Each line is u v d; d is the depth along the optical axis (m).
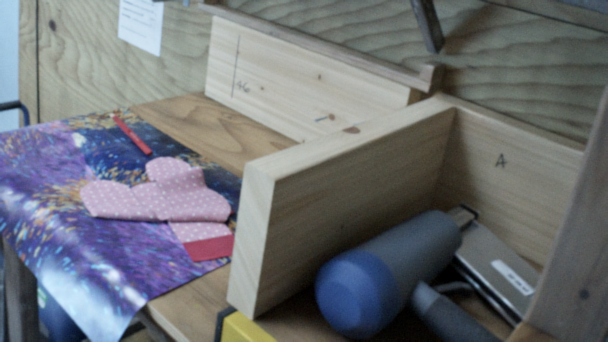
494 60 0.926
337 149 0.709
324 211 0.717
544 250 0.839
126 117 1.201
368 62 1.046
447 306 0.647
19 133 1.060
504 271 0.746
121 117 1.198
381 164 0.789
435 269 0.721
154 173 0.987
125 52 1.716
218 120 1.252
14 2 2.350
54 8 2.015
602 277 0.276
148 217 0.841
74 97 1.990
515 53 0.899
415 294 0.671
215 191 0.959
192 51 1.487
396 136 0.796
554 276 0.295
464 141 0.917
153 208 0.882
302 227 0.691
